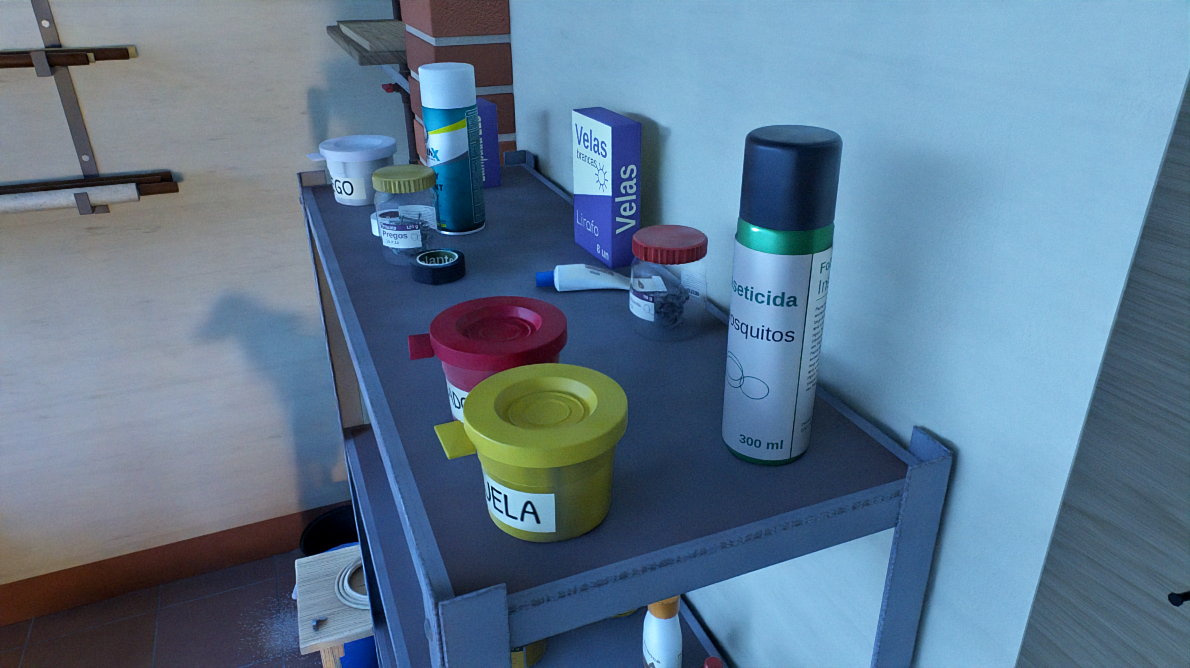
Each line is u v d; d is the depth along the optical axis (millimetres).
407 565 1042
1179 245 368
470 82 909
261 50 1917
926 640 598
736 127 713
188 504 2293
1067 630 461
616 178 828
